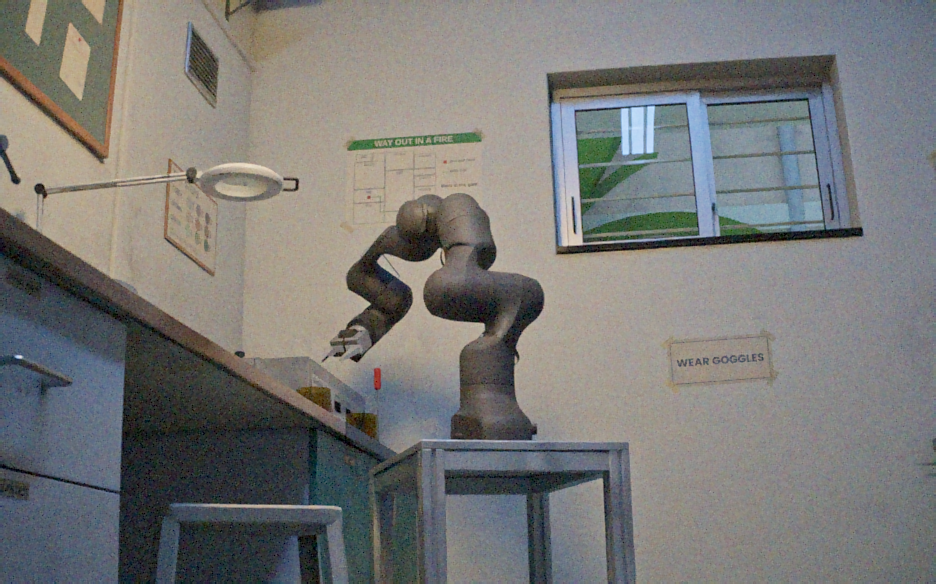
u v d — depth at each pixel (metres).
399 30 3.537
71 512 1.144
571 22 3.468
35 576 1.054
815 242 3.181
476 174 3.368
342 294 3.320
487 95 3.436
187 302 2.902
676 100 3.489
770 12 3.394
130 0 2.613
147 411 1.949
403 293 2.829
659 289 3.203
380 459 2.675
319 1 3.606
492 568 3.050
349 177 3.419
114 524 1.245
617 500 1.994
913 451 2.986
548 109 3.402
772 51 3.358
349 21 3.570
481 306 2.223
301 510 1.577
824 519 2.970
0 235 1.003
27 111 2.098
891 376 3.050
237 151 3.378
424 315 3.271
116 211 2.474
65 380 1.085
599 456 2.009
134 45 2.598
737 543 2.984
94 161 2.392
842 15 3.362
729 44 3.382
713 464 3.050
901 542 2.924
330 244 3.368
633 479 3.068
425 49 3.507
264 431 2.159
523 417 2.110
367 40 3.542
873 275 3.133
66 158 2.258
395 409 3.206
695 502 3.029
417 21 3.538
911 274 3.119
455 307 2.209
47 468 1.101
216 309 3.118
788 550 2.960
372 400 3.222
